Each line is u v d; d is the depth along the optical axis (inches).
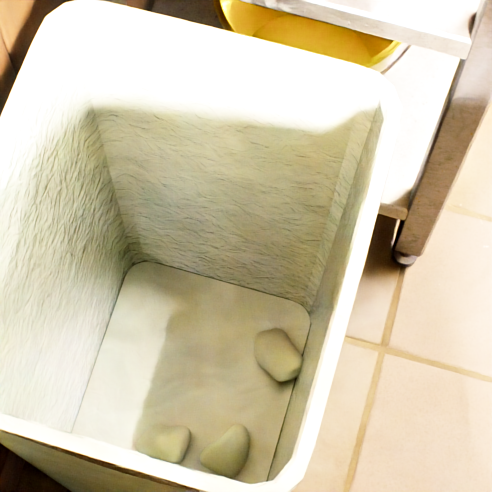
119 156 40.59
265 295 49.14
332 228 40.69
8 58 33.54
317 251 43.46
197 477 27.28
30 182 33.51
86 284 43.35
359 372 49.43
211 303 48.97
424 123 47.01
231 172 39.35
